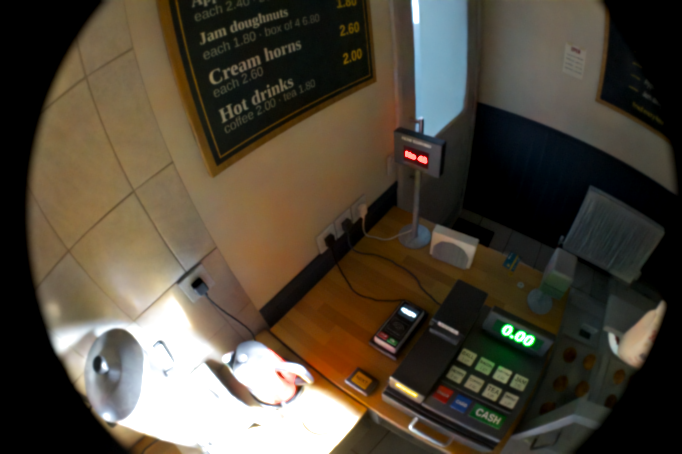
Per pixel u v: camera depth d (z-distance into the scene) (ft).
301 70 2.167
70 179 1.090
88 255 1.317
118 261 1.538
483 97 6.085
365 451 4.120
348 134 3.069
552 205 6.336
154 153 1.557
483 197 7.788
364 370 2.685
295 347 2.928
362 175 3.576
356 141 3.225
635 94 3.256
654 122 3.152
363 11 2.365
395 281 3.439
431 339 2.218
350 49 2.474
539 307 2.844
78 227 1.214
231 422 2.001
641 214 4.266
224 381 2.564
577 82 4.244
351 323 3.098
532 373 1.872
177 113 1.585
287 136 2.438
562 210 6.177
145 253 1.720
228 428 1.951
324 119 2.704
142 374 1.220
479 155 7.119
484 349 2.144
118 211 1.457
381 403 2.405
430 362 2.072
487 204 7.824
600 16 2.921
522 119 5.700
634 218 4.348
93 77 0.996
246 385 2.065
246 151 2.091
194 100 1.588
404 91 3.610
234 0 1.440
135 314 1.742
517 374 1.899
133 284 1.684
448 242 3.345
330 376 2.663
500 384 1.914
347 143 3.115
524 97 5.371
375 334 2.895
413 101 3.886
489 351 2.120
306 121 2.538
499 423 1.684
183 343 2.236
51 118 0.845
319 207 3.159
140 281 1.733
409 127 4.067
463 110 5.747
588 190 5.228
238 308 2.708
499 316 2.076
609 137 4.303
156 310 1.914
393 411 2.328
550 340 1.808
